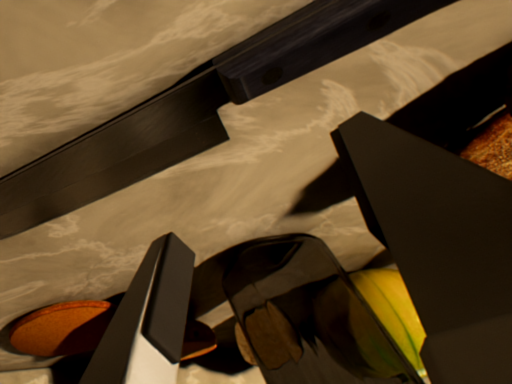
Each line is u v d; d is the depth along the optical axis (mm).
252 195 247
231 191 241
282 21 158
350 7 146
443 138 236
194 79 165
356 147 71
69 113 179
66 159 186
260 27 163
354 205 275
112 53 161
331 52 156
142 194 229
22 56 155
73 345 348
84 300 304
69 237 248
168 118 177
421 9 149
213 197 242
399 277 317
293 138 215
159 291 89
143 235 260
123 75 169
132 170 199
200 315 374
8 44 151
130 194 227
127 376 73
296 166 233
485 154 238
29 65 158
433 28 177
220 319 389
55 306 300
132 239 261
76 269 277
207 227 265
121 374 73
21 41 151
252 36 163
